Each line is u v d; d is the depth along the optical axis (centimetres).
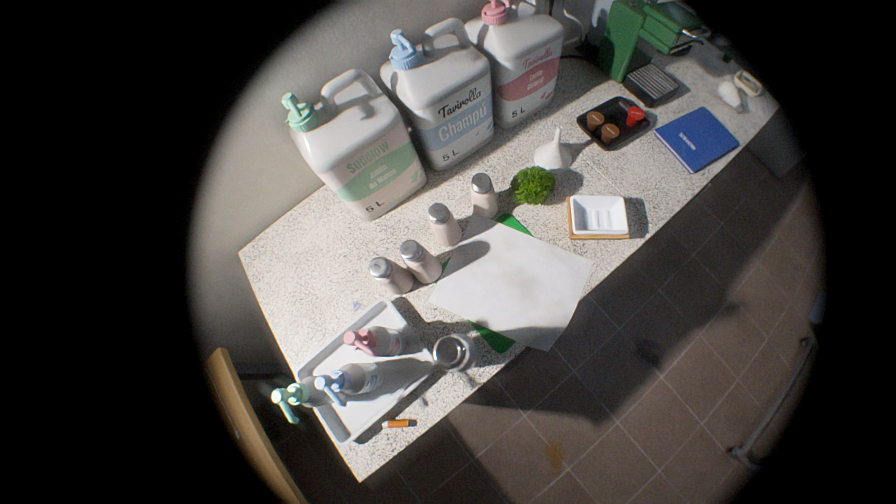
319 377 36.3
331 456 124.9
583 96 72.3
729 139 67.6
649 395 133.8
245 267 58.5
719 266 153.1
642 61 69.2
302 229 61.1
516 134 68.3
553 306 55.8
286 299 56.4
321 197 63.4
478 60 48.5
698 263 153.6
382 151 48.2
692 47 81.0
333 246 59.8
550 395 134.3
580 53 76.9
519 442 128.2
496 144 67.4
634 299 147.8
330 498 118.7
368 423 47.0
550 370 137.6
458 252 59.0
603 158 66.3
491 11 46.2
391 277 49.1
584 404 133.0
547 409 132.5
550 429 129.8
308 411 130.8
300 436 127.1
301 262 58.8
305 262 58.8
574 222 55.9
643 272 152.1
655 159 66.5
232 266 61.2
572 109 70.8
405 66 43.9
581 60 76.7
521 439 128.6
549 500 120.5
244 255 59.3
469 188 63.9
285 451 124.4
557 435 129.0
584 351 140.2
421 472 123.9
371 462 47.7
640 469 123.9
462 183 64.2
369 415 49.8
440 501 120.2
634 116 65.5
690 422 129.6
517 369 137.8
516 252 59.1
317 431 128.1
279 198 58.5
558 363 138.6
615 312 145.8
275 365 84.6
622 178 64.7
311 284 57.4
